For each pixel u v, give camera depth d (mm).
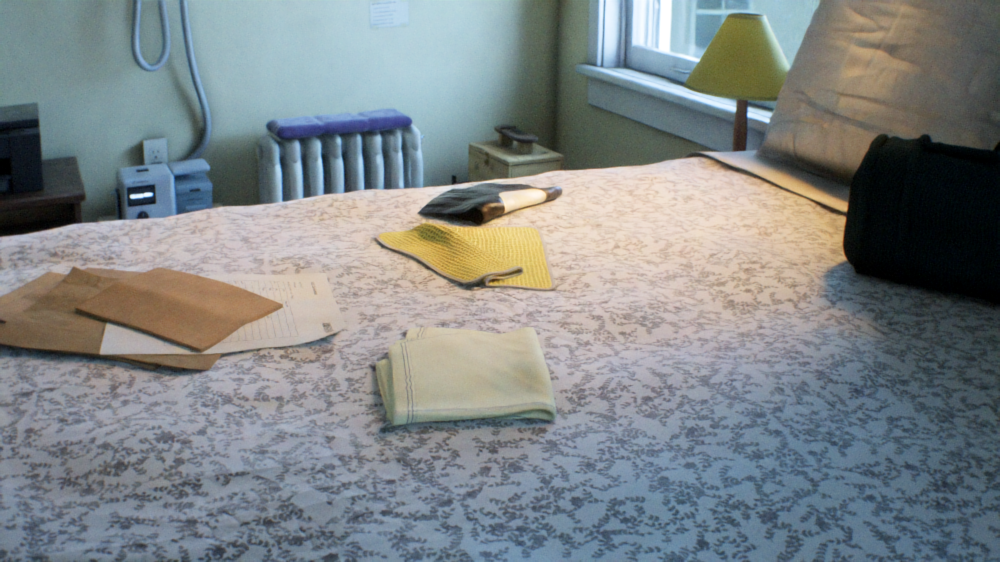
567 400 1024
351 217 1591
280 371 1071
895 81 1679
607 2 3163
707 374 1058
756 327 1209
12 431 911
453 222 1576
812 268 1393
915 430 956
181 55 2923
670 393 1025
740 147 2428
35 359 1063
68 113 2814
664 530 804
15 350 1086
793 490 851
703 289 1332
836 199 1729
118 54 2838
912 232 1306
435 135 3352
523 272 1371
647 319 1225
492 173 3136
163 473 857
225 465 877
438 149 3369
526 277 1347
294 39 3065
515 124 3471
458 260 1374
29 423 926
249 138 3080
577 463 904
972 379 1064
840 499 839
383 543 780
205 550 760
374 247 1461
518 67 3422
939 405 1012
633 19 3165
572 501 843
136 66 2871
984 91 1533
